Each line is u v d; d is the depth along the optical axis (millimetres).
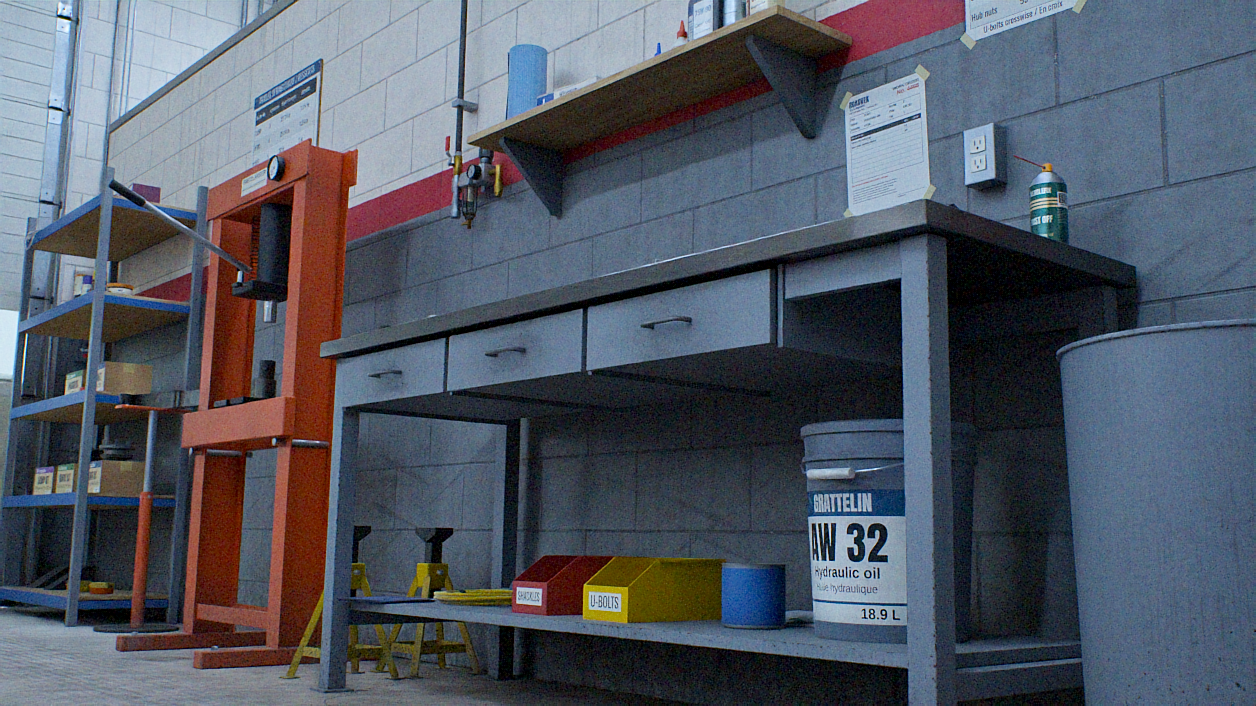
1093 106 2306
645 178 3281
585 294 2372
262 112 5261
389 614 3175
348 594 3101
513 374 2566
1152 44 2230
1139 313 2191
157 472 5747
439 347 2801
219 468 4297
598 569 2688
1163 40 2215
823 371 2373
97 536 6284
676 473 3057
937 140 2569
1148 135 2216
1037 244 1972
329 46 4859
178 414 5630
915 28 2647
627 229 3314
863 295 2174
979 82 2506
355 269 4477
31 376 6455
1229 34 2125
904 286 1839
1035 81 2407
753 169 2974
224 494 4299
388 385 2958
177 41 7232
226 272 4389
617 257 3332
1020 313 2276
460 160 3903
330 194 3958
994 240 1890
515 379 2559
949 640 1749
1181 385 1533
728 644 2097
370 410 3187
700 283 2164
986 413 2405
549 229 3587
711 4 2923
